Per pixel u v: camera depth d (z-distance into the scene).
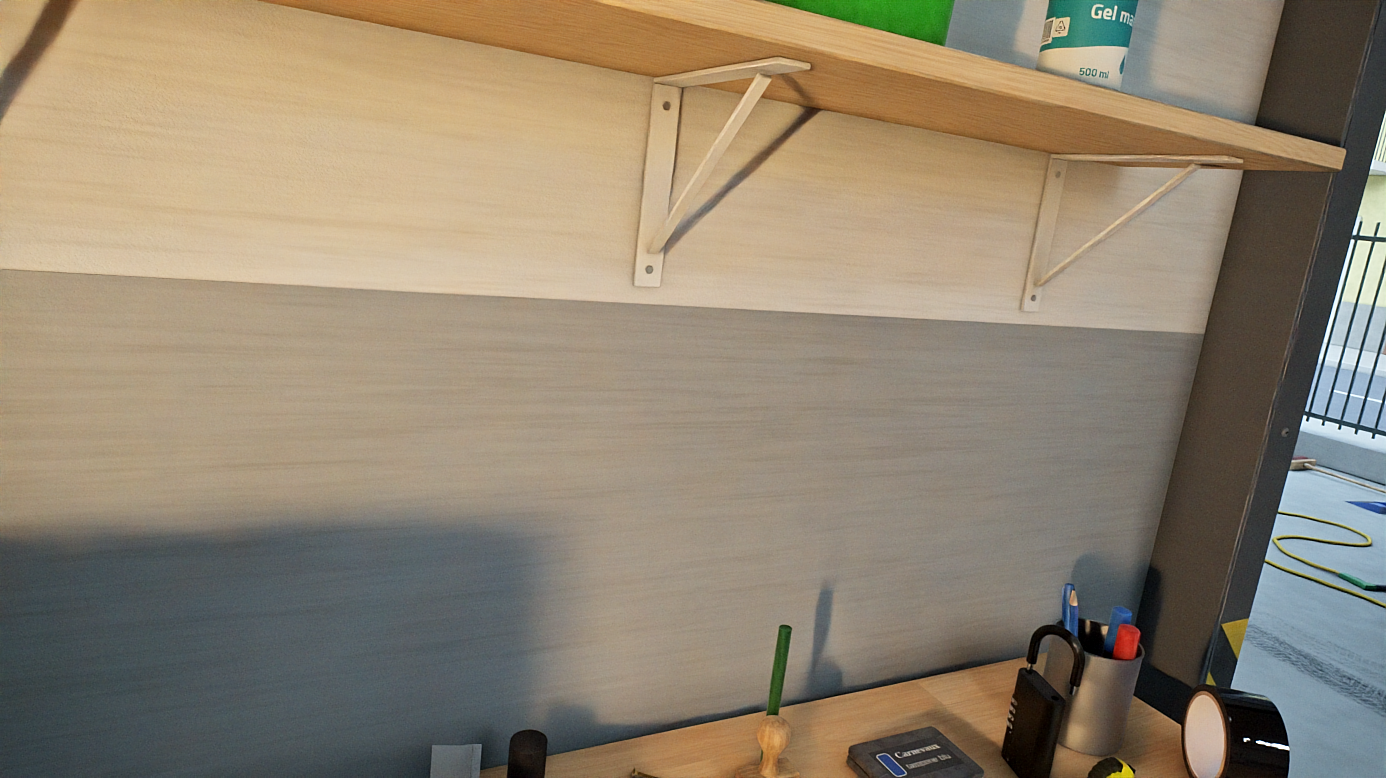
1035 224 0.887
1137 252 0.971
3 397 0.518
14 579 0.543
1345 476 6.020
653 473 0.743
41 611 0.554
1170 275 1.008
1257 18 0.973
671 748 0.765
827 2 0.497
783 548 0.831
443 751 0.654
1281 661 3.062
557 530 0.713
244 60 0.537
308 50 0.551
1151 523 1.105
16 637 0.551
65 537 0.550
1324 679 2.965
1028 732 0.773
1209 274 1.042
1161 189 0.772
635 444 0.728
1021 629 1.032
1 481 0.528
